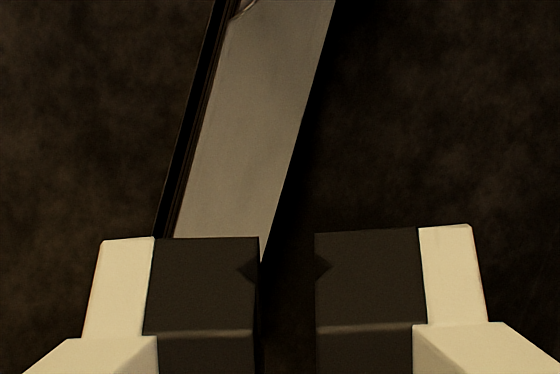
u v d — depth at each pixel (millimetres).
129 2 233
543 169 262
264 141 235
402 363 130
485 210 263
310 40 230
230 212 239
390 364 130
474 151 257
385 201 258
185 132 243
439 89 251
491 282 270
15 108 237
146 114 242
